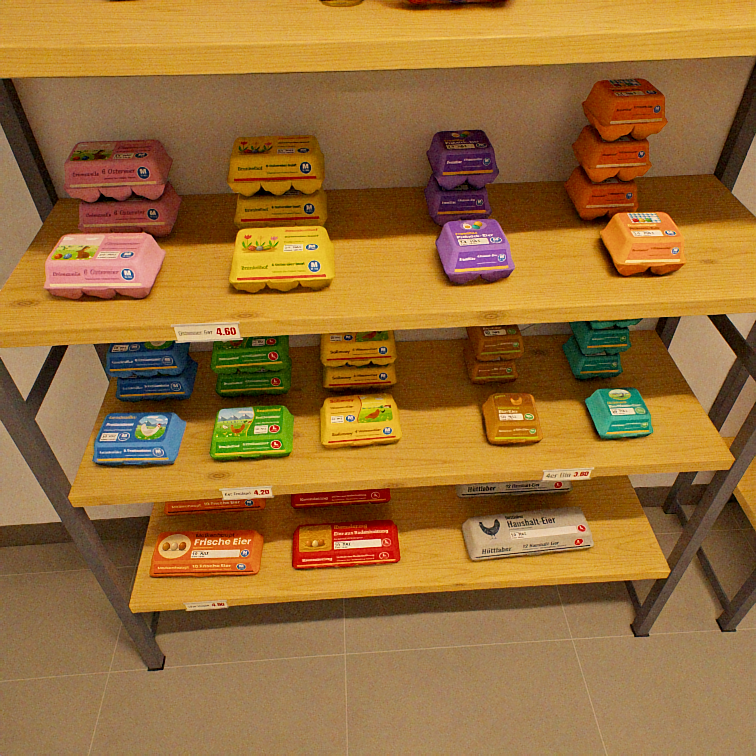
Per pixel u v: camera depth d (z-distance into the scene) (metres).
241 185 1.002
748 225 1.092
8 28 0.699
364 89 1.090
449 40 0.678
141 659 1.662
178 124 1.110
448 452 1.224
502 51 0.689
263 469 1.197
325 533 1.478
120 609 1.429
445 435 1.256
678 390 1.345
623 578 1.490
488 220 0.974
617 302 0.936
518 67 1.083
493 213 1.132
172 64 0.677
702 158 1.219
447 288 0.965
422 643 1.685
